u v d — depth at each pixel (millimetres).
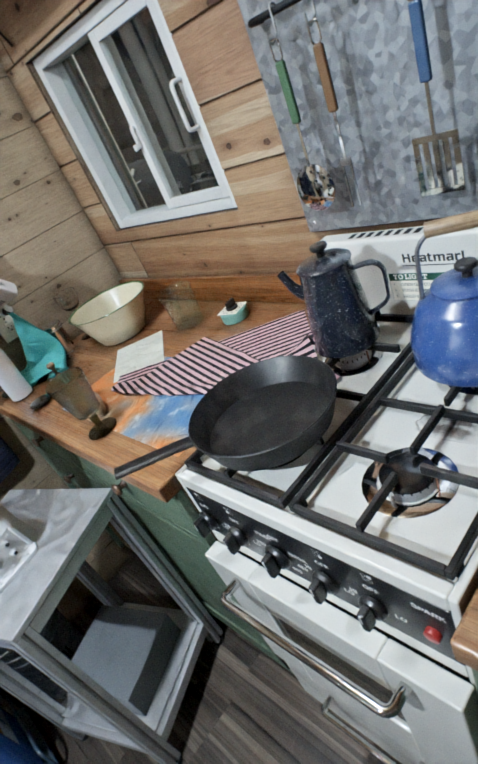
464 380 702
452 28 682
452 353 688
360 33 760
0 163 1468
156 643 1396
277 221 1145
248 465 726
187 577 1437
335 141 902
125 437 1043
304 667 1045
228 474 773
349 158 838
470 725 626
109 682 1339
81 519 1156
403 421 770
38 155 1538
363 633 713
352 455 754
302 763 1238
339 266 812
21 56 1347
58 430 1191
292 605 791
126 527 1245
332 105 794
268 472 796
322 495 713
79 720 1395
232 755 1313
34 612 988
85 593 1918
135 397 1171
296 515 702
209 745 1354
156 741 1265
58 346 1519
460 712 599
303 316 1171
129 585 1930
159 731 1296
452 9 668
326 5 765
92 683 1100
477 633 485
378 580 599
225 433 843
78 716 1406
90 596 1937
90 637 1484
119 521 1229
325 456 751
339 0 749
